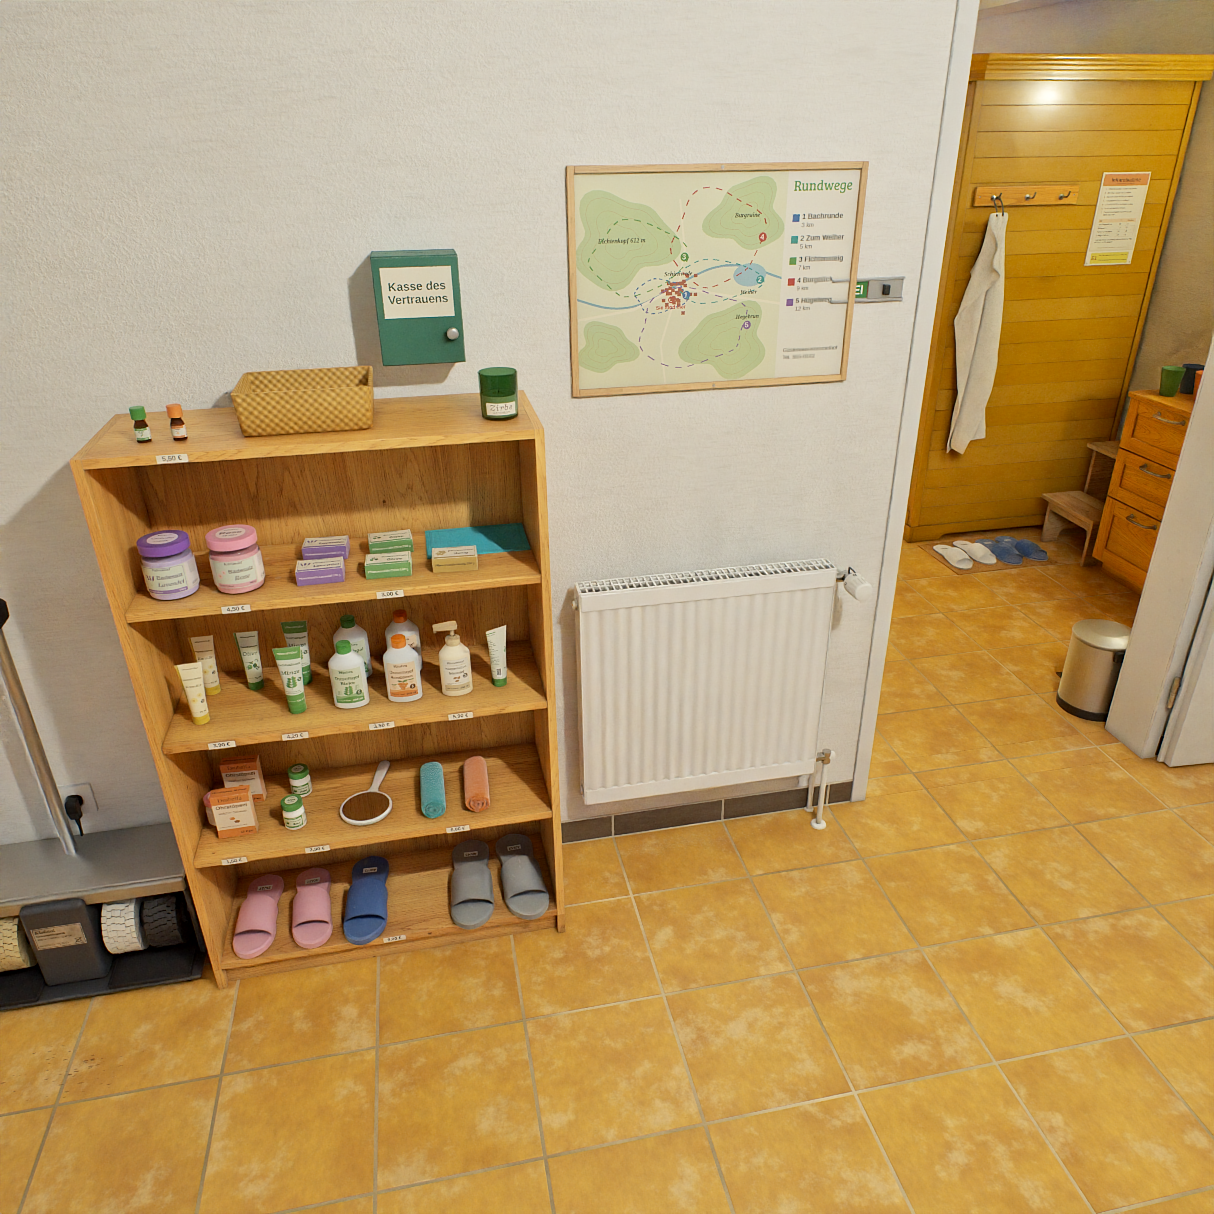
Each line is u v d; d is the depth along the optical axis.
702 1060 1.947
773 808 2.647
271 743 2.188
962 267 3.863
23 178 1.633
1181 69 3.638
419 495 1.996
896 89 1.867
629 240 1.885
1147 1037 1.987
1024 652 3.463
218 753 2.171
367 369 1.812
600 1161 1.757
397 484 1.976
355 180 1.740
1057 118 3.673
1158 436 3.620
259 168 1.700
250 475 1.904
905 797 2.713
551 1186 1.717
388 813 2.087
